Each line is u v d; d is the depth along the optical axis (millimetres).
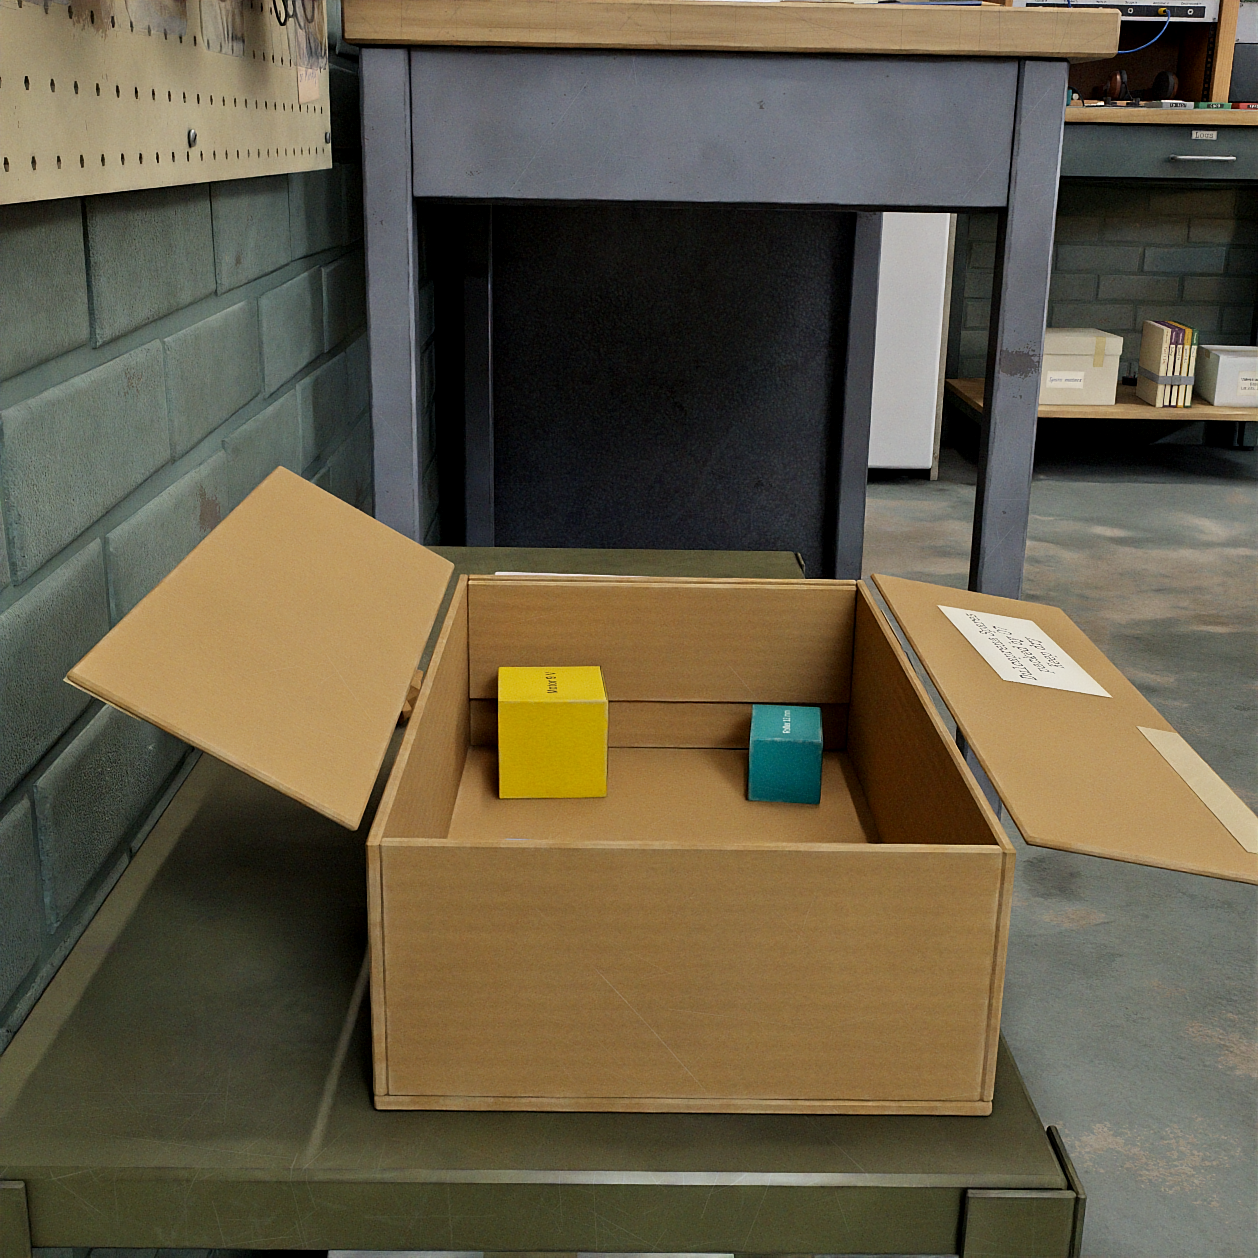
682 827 688
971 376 4288
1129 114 3488
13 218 591
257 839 681
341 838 683
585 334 2010
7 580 593
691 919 475
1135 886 1748
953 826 537
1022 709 590
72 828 667
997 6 1113
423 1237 470
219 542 606
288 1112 492
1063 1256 469
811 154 1152
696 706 770
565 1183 465
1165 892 1735
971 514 3488
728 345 2015
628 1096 492
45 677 635
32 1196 464
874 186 1159
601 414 2039
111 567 721
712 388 2031
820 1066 490
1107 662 680
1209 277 4219
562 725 706
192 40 736
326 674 551
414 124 1143
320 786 475
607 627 754
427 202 1188
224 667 511
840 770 753
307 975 572
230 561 595
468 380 1955
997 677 625
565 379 2026
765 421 2044
